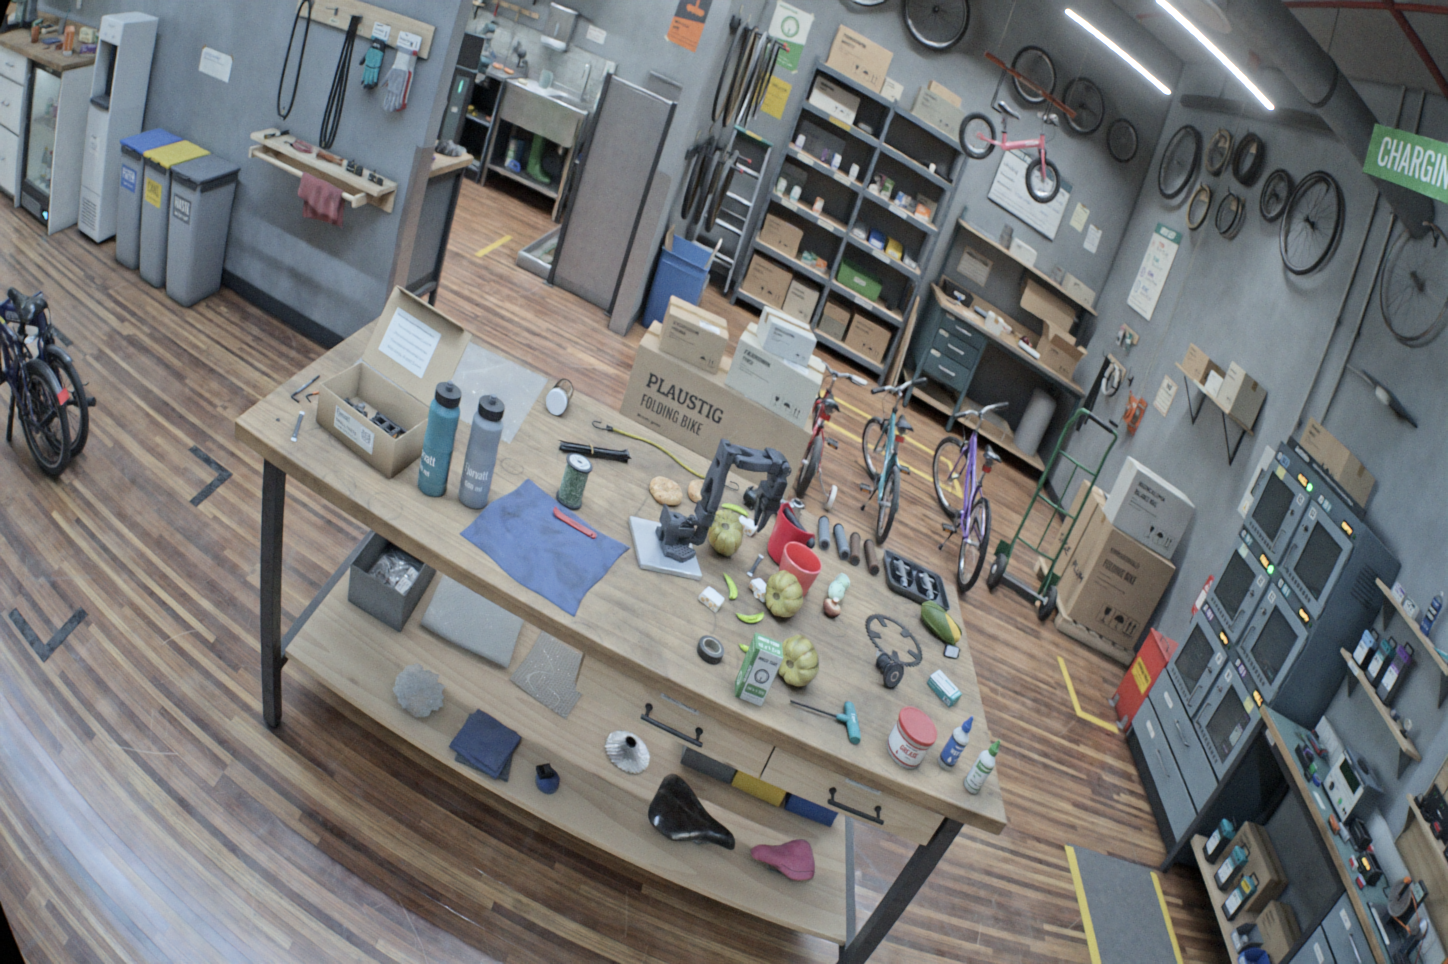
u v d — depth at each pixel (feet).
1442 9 5.096
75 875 3.598
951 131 21.012
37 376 5.628
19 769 3.730
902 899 5.832
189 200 9.500
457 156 12.463
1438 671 6.865
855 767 5.128
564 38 21.848
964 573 15.748
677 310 11.766
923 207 21.846
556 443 6.653
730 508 7.104
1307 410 11.837
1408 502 8.427
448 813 6.512
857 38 20.278
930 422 23.033
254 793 5.441
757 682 5.105
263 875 4.926
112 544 6.219
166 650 5.848
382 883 5.574
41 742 4.099
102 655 5.239
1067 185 22.207
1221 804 9.989
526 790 6.271
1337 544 8.713
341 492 4.821
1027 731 11.996
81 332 8.181
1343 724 8.742
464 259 17.024
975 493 15.574
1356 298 10.735
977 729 6.040
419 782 6.602
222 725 5.717
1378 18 8.383
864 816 5.292
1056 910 8.778
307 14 9.617
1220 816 10.078
